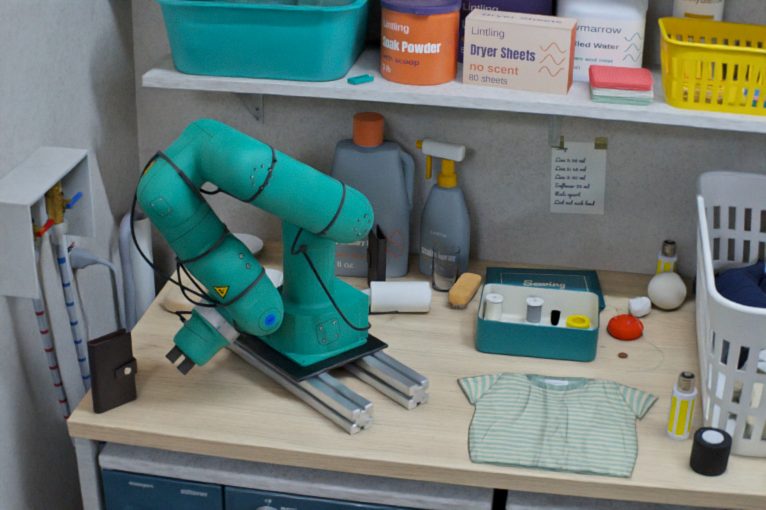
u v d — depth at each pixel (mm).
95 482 1780
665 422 1756
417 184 2238
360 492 1709
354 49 1953
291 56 1880
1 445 1779
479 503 1686
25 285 1680
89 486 1784
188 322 1741
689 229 2187
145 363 1883
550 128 2144
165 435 1703
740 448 1671
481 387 1835
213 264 1623
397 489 1710
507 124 2162
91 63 2017
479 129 2174
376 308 2046
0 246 1660
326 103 2201
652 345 1976
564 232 2230
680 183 2153
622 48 1913
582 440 1702
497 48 1872
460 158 2098
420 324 2029
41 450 1937
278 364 1802
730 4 2005
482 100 1850
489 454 1666
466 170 2211
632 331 1978
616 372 1892
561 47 1842
